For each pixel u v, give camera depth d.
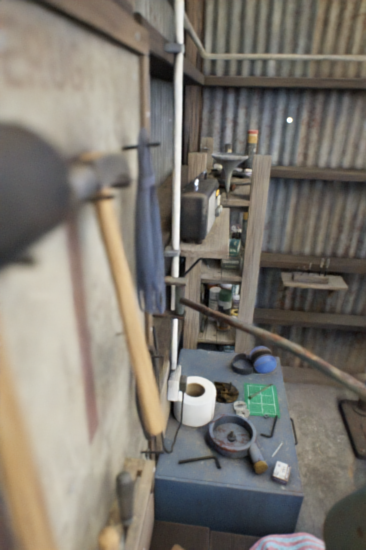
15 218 0.135
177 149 0.946
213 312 0.722
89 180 0.284
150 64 0.963
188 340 1.902
